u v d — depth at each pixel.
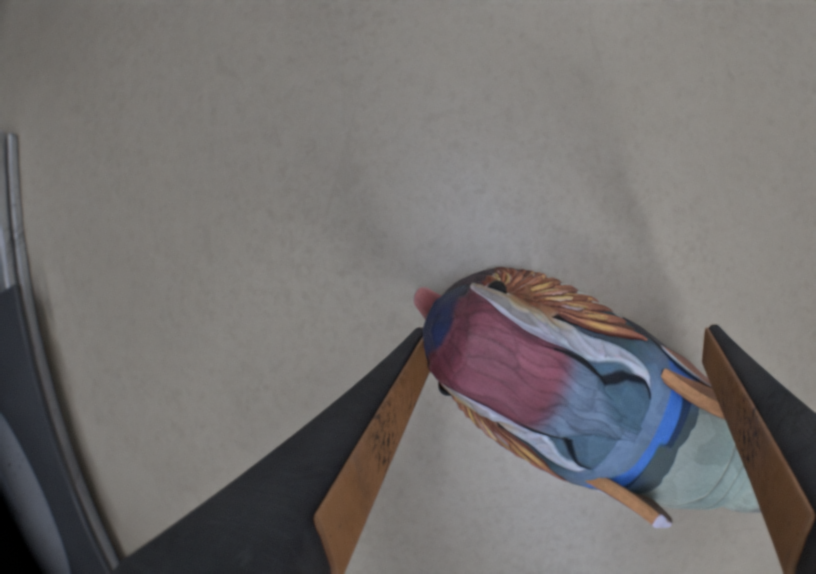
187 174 0.175
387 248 0.184
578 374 0.131
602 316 0.150
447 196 0.187
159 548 0.055
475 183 0.188
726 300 0.198
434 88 0.188
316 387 0.178
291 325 0.178
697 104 0.200
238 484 0.076
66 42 0.168
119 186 0.171
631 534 0.189
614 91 0.196
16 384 0.133
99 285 0.167
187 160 0.176
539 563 0.184
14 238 0.153
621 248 0.193
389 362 0.129
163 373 0.170
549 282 0.157
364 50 0.186
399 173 0.186
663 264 0.195
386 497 0.179
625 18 0.198
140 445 0.166
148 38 0.175
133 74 0.173
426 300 0.151
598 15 0.197
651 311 0.194
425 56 0.189
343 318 0.181
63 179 0.166
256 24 0.181
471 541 0.182
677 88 0.199
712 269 0.197
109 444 0.163
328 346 0.179
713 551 0.193
